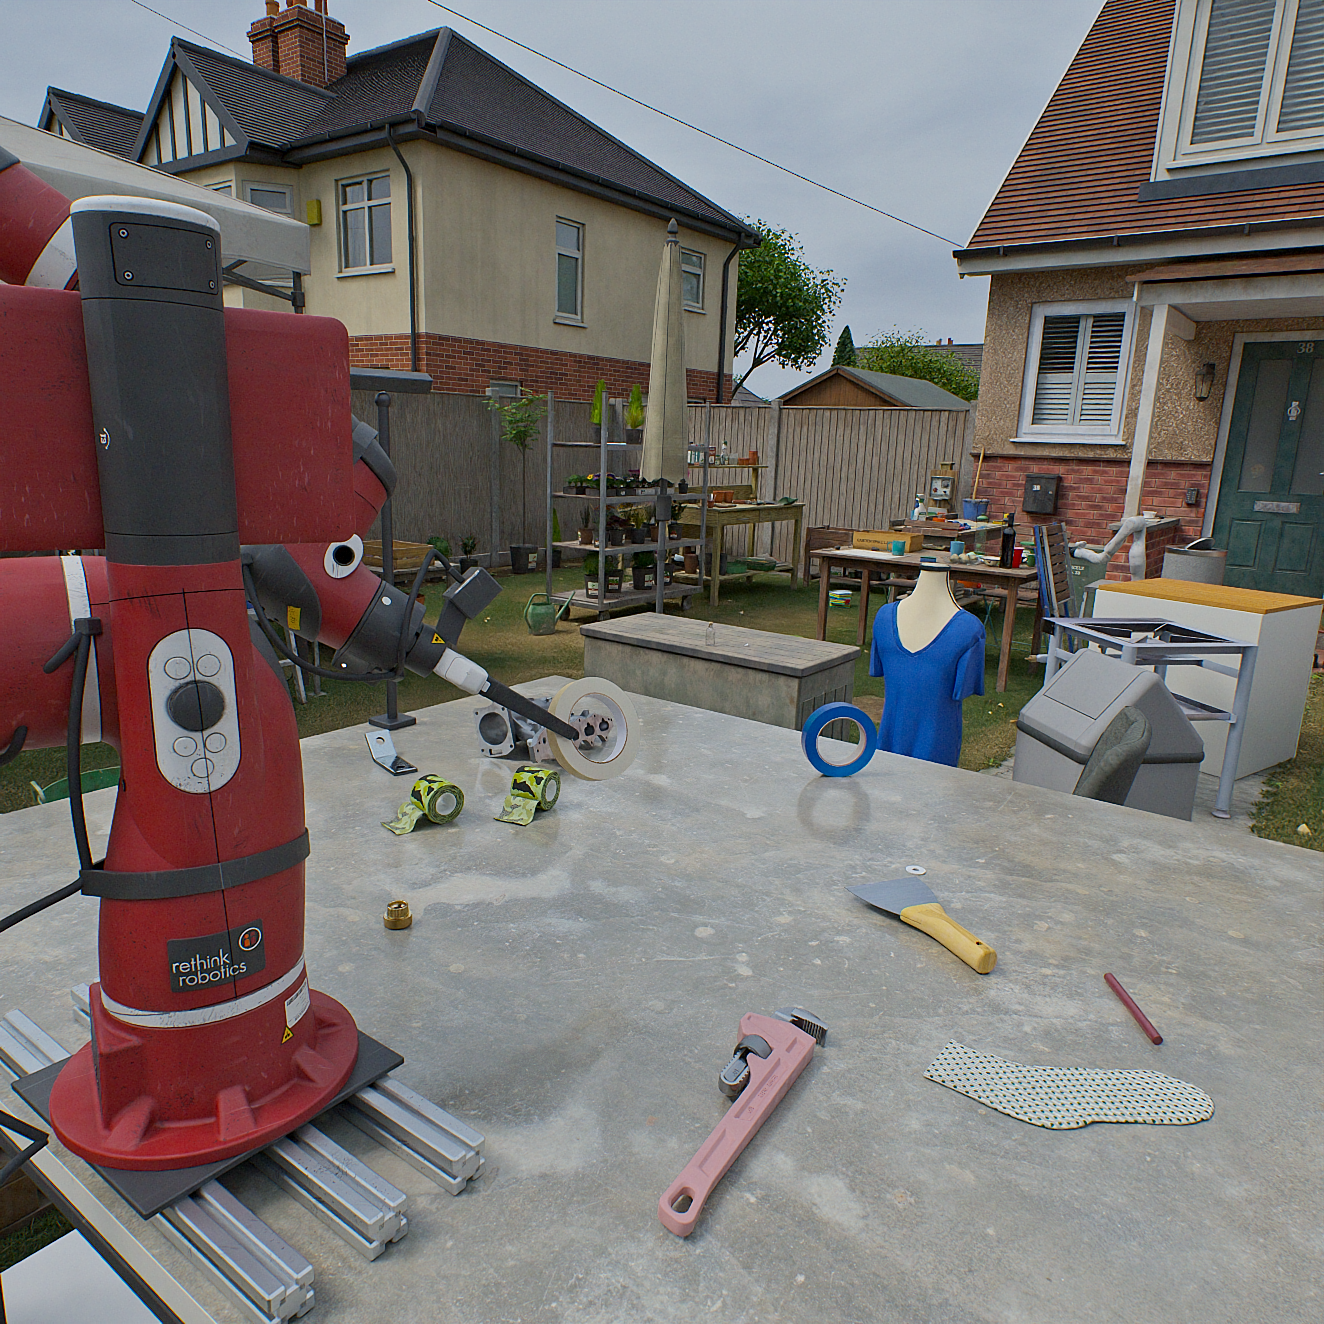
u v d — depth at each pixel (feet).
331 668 18.941
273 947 2.261
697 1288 1.994
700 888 3.754
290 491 2.292
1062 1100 2.591
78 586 2.161
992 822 4.528
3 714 2.079
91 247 1.885
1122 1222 2.208
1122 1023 2.972
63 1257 4.604
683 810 4.535
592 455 37.296
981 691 9.563
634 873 3.863
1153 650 12.238
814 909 3.619
